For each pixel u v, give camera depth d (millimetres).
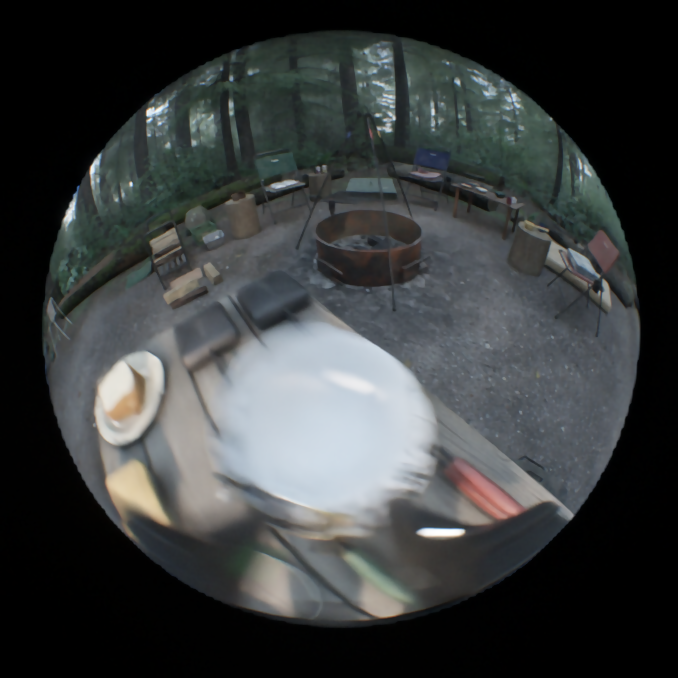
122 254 2540
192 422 380
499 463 297
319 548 240
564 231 2422
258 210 3460
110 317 1910
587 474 617
